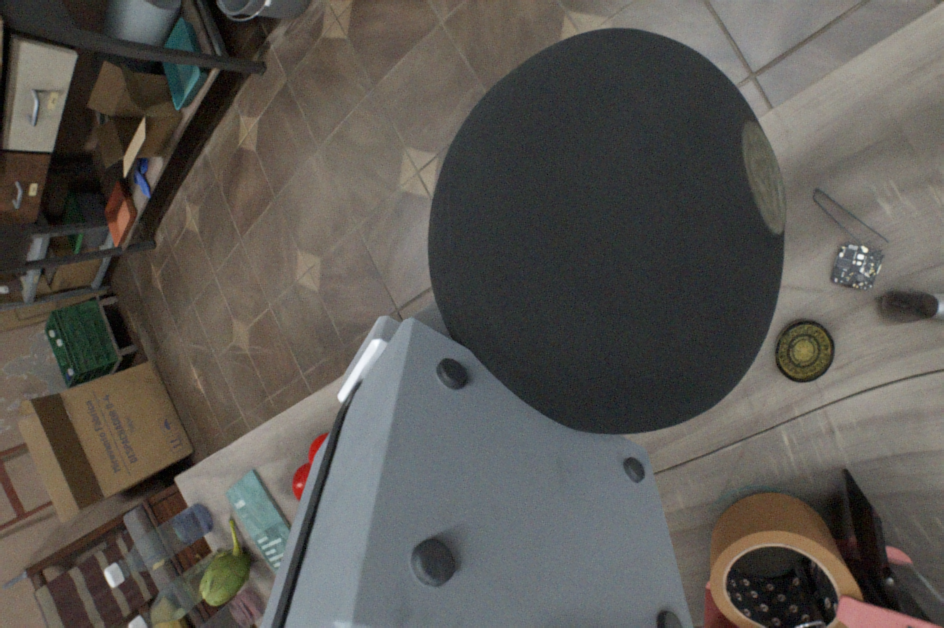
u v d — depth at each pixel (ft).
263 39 4.941
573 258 0.233
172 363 7.641
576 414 0.285
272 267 5.584
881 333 0.875
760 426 1.055
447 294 0.311
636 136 0.224
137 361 8.568
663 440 1.197
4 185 3.940
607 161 0.225
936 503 0.892
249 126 5.322
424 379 0.268
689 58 0.249
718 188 0.224
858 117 0.821
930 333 0.834
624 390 0.251
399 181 4.410
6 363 7.275
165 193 6.646
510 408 0.295
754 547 0.942
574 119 0.236
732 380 0.269
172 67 4.830
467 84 3.867
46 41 3.136
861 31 2.422
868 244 0.857
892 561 0.927
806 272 0.937
